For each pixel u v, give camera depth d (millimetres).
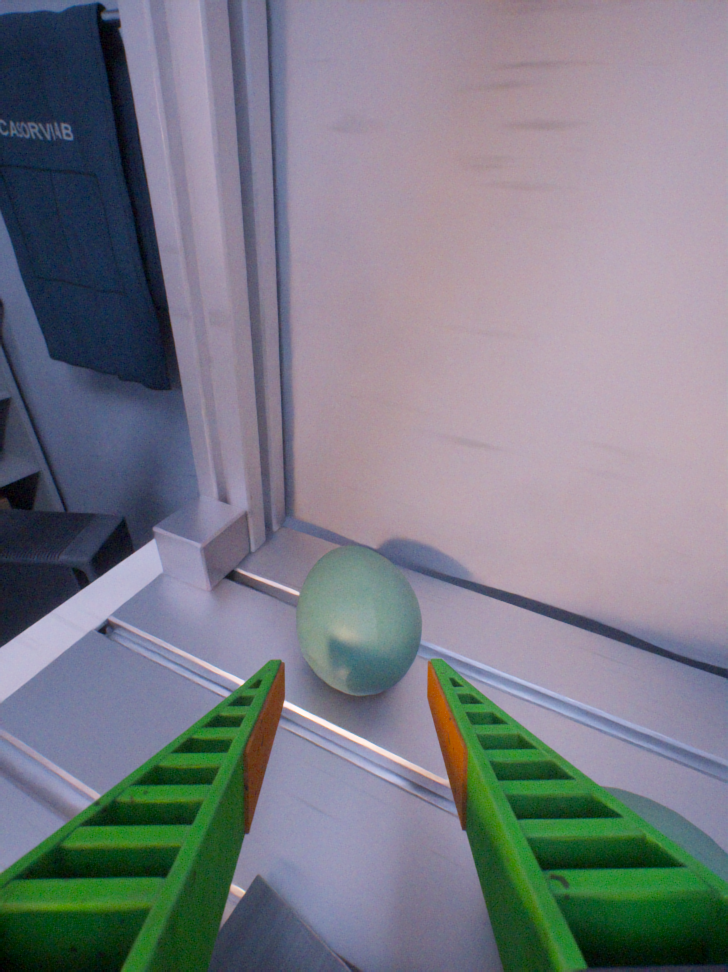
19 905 58
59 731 174
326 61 173
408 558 278
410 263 193
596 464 205
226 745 96
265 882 133
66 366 1066
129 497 1232
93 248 741
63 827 70
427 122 166
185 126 164
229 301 192
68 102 634
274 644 217
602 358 182
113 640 213
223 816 78
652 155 147
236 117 177
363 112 175
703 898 60
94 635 213
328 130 184
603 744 186
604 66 140
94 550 812
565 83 145
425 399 221
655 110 142
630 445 195
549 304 179
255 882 133
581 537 226
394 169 179
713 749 187
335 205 197
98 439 1159
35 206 755
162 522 238
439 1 149
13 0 681
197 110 158
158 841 68
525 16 141
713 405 175
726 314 160
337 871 143
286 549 280
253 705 109
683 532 202
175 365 911
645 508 205
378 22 159
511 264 176
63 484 1355
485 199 170
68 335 878
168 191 178
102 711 182
